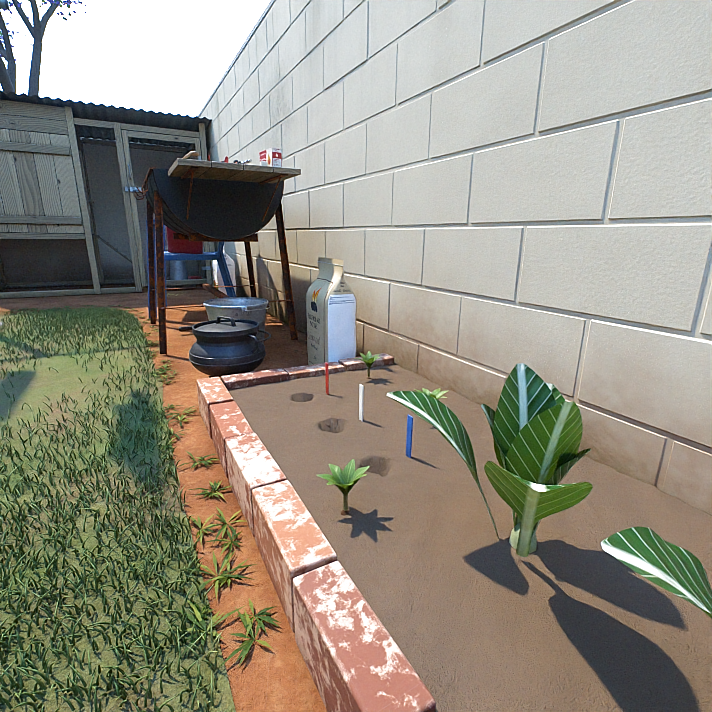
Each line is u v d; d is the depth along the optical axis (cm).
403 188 144.4
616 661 49.0
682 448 78.3
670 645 50.9
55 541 76.3
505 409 65.5
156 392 153.1
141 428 124.7
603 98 82.9
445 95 121.2
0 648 55.2
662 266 77.3
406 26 132.8
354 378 145.3
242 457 88.0
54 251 450.9
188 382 164.7
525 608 56.0
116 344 218.8
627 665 48.7
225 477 100.5
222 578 70.2
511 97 101.7
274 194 202.1
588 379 92.9
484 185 112.4
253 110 280.6
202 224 190.5
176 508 88.5
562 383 99.0
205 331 141.9
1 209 350.6
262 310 184.7
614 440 89.5
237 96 310.4
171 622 62.5
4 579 67.3
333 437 102.7
